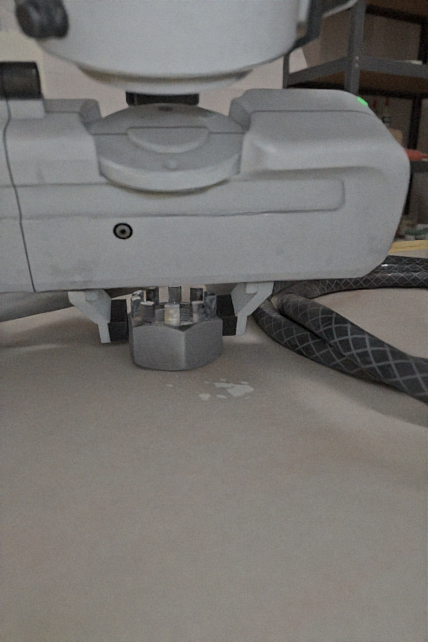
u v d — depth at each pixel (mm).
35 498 145
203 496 146
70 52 135
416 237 2351
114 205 191
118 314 251
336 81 2301
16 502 143
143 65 130
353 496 146
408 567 120
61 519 136
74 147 171
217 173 174
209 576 117
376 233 209
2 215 189
